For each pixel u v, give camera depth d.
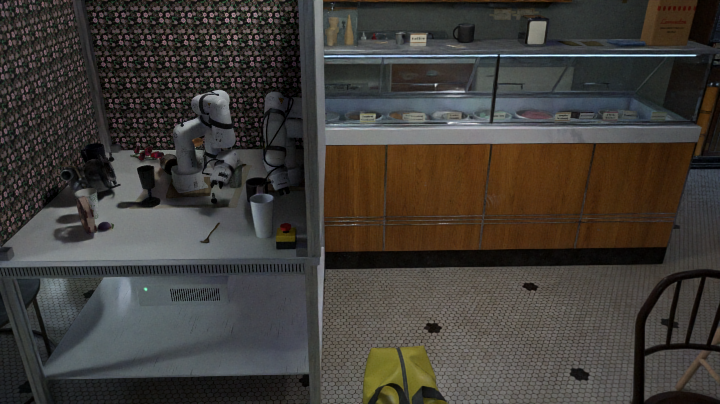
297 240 2.066
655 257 3.429
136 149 2.793
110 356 2.323
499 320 2.935
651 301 1.714
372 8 4.789
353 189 3.152
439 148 3.066
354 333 2.833
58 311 2.986
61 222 2.186
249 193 2.316
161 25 2.670
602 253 3.403
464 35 3.027
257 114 2.872
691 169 4.877
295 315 2.582
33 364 2.127
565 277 3.311
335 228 3.254
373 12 4.803
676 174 3.186
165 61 2.742
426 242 3.316
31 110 2.219
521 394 2.459
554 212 3.261
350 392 2.465
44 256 1.954
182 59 2.741
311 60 1.669
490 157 3.098
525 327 2.883
